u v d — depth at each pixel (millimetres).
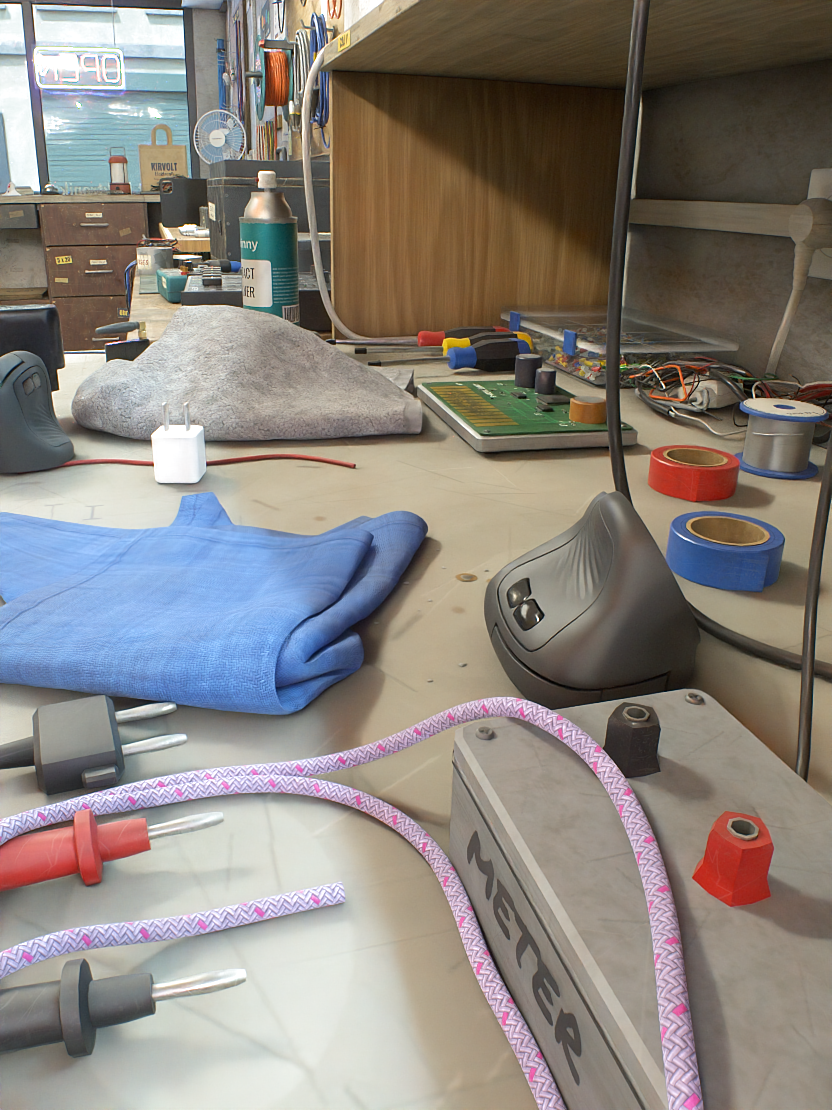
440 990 185
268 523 445
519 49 719
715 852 158
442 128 914
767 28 587
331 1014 179
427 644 330
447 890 207
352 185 911
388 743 240
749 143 807
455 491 499
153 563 380
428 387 688
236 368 606
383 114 893
